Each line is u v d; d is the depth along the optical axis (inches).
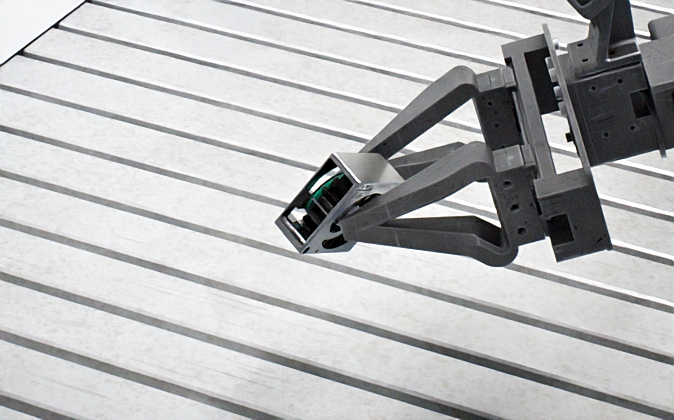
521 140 36.49
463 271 41.23
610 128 34.31
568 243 32.49
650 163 45.90
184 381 37.21
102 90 47.85
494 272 41.25
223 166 44.76
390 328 39.21
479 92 35.96
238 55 49.97
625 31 34.09
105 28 51.02
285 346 38.42
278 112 47.27
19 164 44.37
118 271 40.56
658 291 40.90
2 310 39.06
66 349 38.04
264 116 47.40
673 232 43.10
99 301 39.65
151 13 52.12
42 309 39.16
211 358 37.93
